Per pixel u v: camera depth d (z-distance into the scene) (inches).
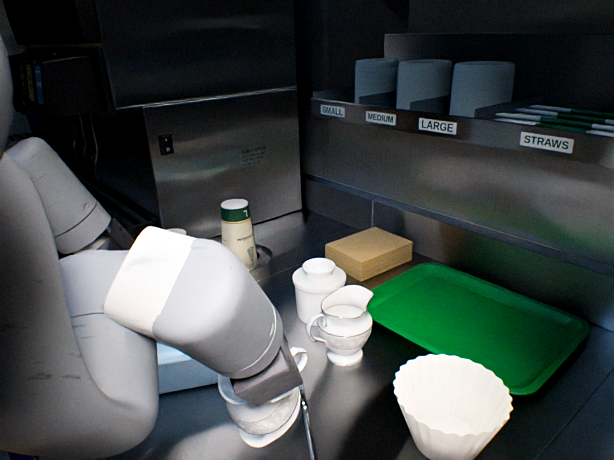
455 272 39.37
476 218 40.37
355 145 49.24
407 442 24.51
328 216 53.63
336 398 27.50
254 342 13.79
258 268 42.71
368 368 29.79
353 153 49.81
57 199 21.47
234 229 42.32
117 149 49.50
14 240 7.67
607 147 22.25
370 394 27.72
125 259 12.29
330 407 26.88
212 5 42.21
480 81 29.36
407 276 39.19
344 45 46.63
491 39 33.87
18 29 53.46
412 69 32.75
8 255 7.62
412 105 30.75
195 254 12.19
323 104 36.89
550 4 31.15
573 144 23.44
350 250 41.27
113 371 11.41
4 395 8.25
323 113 37.15
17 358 8.12
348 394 27.77
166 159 43.65
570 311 34.56
